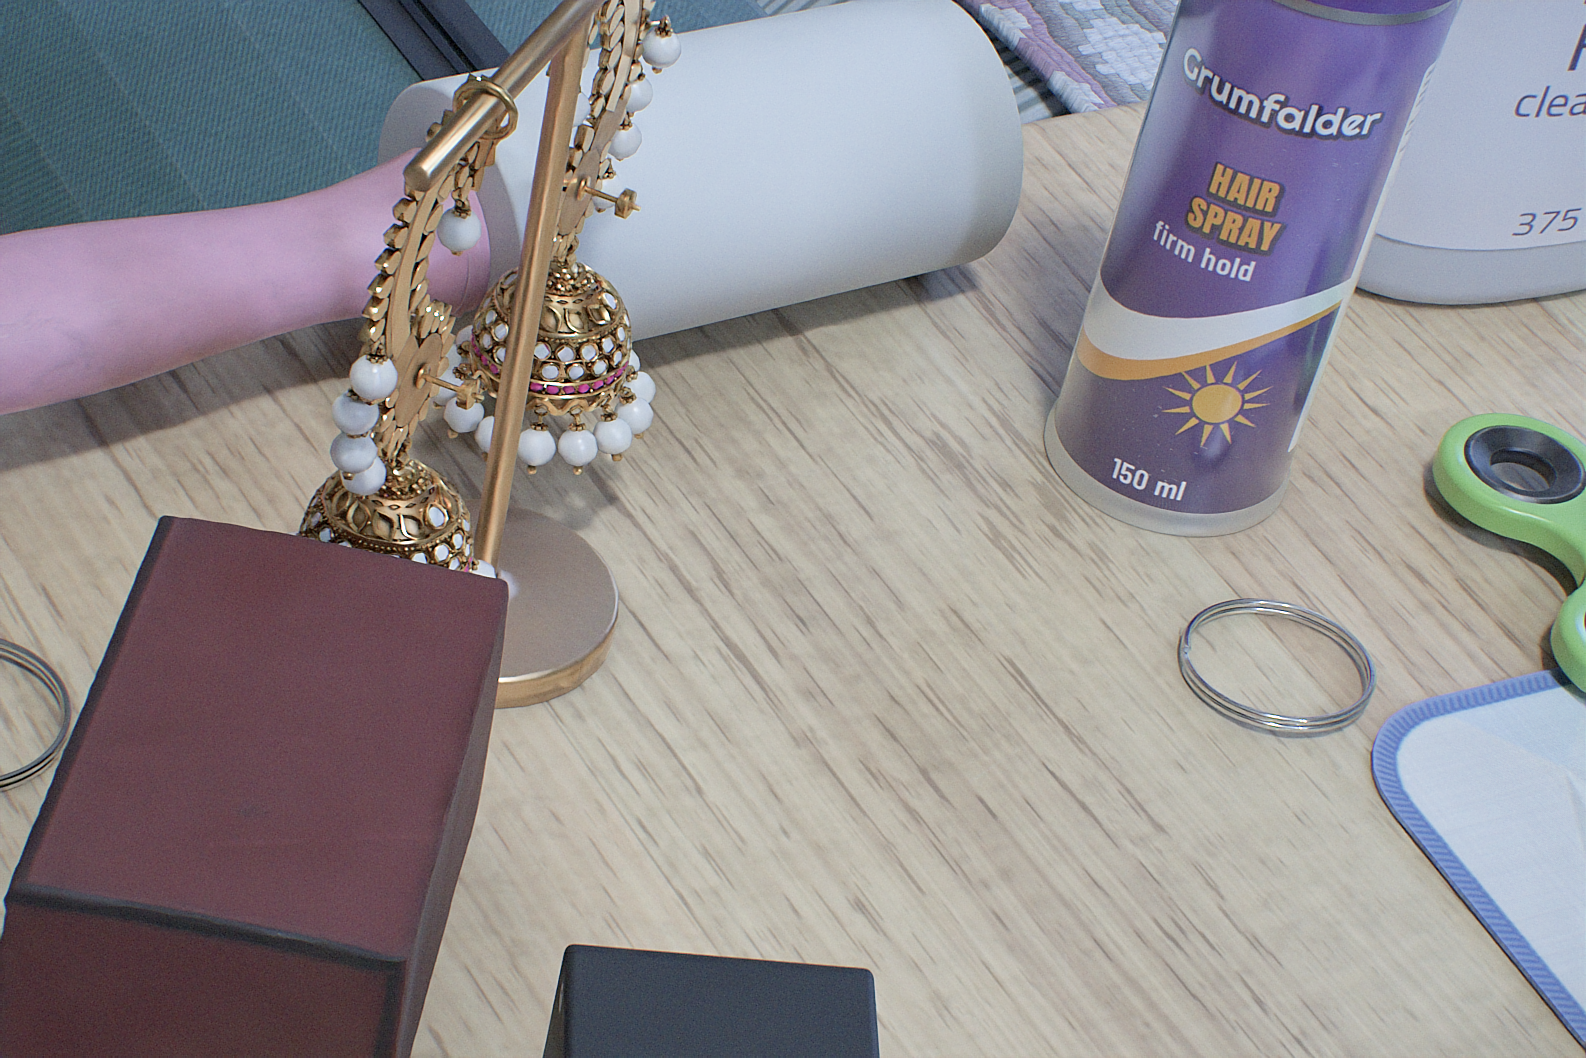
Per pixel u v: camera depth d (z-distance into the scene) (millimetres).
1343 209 565
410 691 475
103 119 871
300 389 599
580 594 561
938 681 570
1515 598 610
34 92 881
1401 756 572
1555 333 673
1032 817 549
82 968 447
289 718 467
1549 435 630
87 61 886
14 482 569
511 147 578
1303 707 580
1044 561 597
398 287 474
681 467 600
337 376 603
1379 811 564
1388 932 543
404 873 450
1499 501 613
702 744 550
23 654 535
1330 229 567
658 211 588
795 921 524
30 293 550
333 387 601
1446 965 540
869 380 627
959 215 624
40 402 555
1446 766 572
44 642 543
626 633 566
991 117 621
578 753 544
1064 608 589
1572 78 640
